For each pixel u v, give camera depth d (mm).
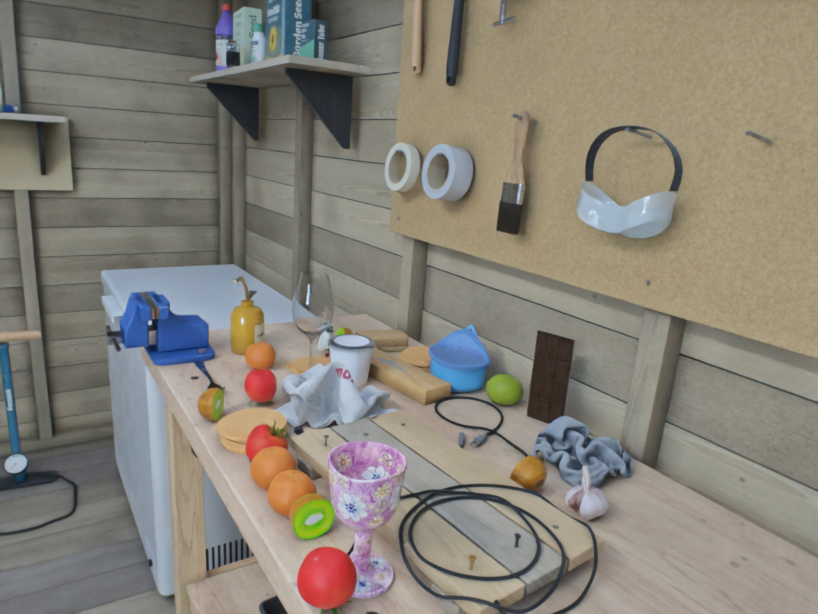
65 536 2031
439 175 1310
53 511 2157
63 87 2295
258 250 2619
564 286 1163
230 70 1848
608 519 821
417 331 1592
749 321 803
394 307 1702
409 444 912
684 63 846
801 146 729
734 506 911
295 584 658
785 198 750
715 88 812
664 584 699
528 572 649
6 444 2493
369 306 1824
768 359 850
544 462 964
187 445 1430
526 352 1268
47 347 2510
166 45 2452
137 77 2426
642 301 942
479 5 1195
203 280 2189
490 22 1173
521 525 733
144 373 1586
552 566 661
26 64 2210
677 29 850
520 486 818
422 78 1380
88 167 2416
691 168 853
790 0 722
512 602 623
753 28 762
